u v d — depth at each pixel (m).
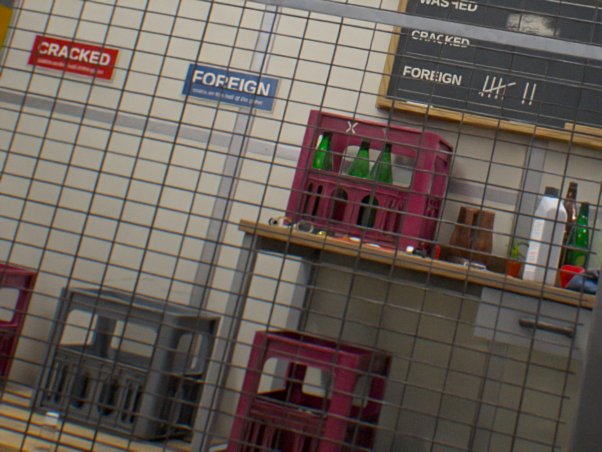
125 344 3.740
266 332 1.542
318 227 3.366
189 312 3.618
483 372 3.504
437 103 3.735
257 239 3.152
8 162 3.990
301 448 3.009
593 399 1.410
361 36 3.864
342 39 3.874
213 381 3.067
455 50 3.770
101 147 3.938
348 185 3.377
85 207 3.891
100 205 3.883
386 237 3.323
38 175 3.955
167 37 4.000
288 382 3.415
